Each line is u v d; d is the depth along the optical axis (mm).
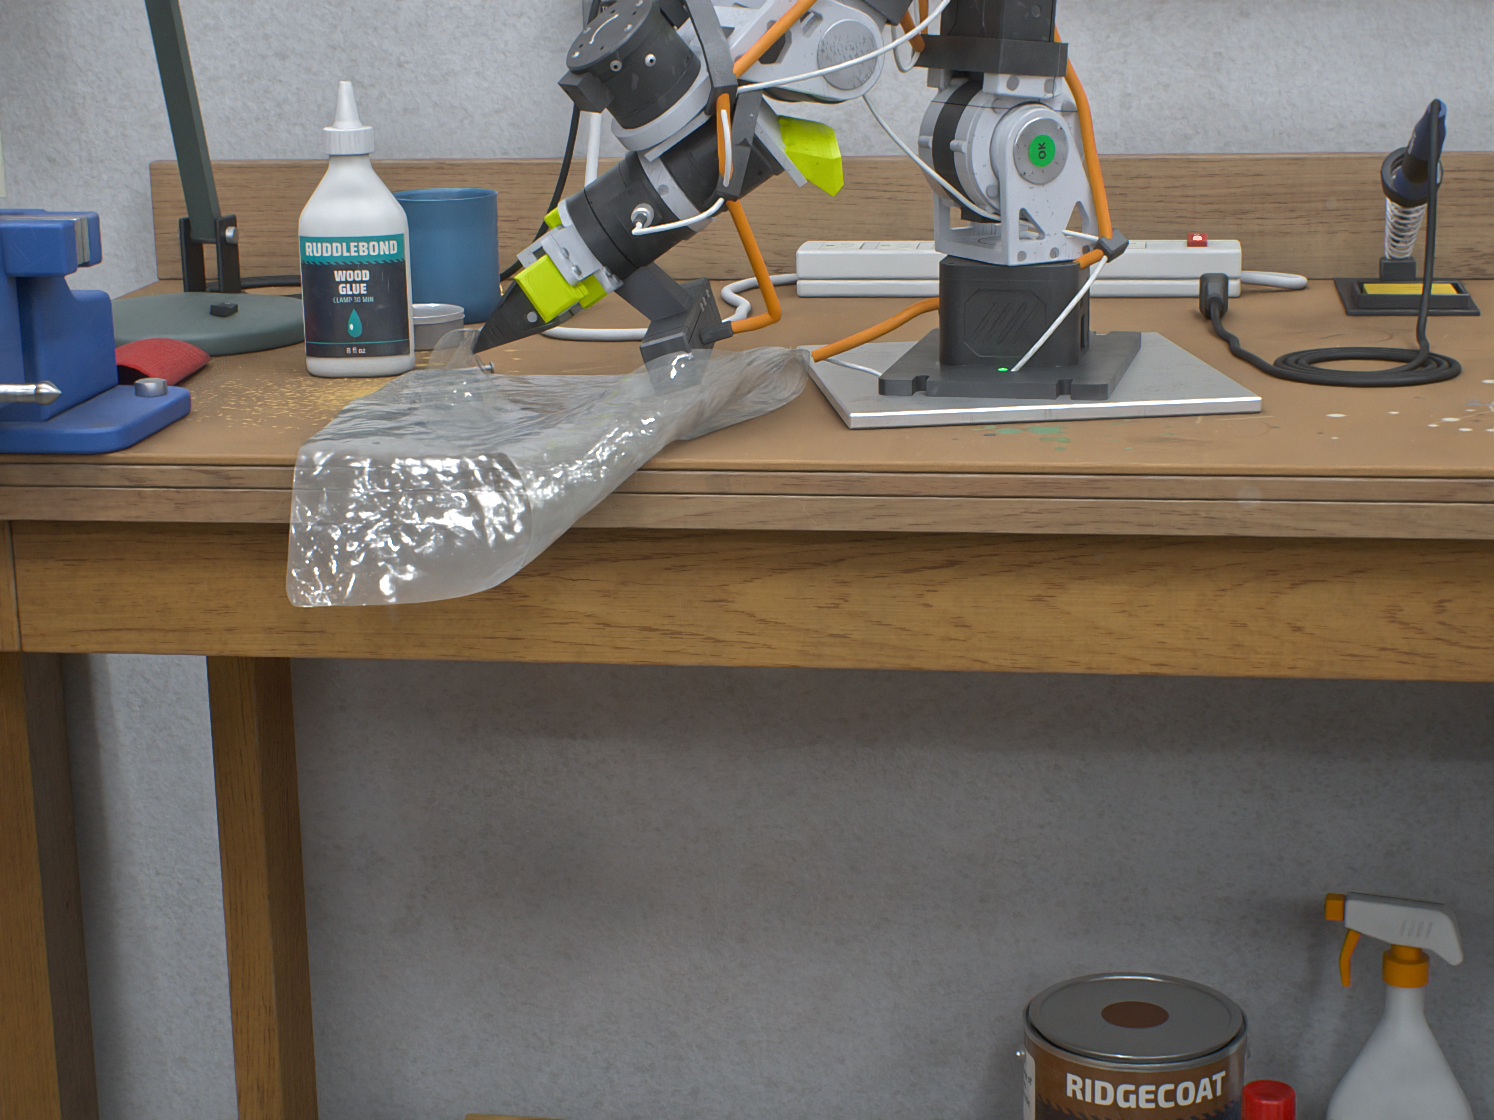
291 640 1522
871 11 1468
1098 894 2149
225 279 1857
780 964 2203
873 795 2157
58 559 1531
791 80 1409
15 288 1431
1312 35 1969
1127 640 1453
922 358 1586
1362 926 1970
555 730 2182
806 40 1440
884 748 2146
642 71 1415
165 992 2289
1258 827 2117
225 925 2128
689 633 1488
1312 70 1975
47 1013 1691
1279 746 2099
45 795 2184
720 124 1421
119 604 1532
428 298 1851
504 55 2057
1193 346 1714
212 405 1589
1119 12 1985
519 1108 2268
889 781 2152
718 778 2172
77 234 1426
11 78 2118
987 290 1548
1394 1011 1979
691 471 1415
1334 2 1961
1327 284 1956
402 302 1660
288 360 1734
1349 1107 1996
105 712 2235
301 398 1604
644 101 1423
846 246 1954
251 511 1454
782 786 2166
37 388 1373
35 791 2164
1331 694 2084
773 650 1483
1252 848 2122
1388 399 1531
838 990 2201
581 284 1438
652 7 1416
